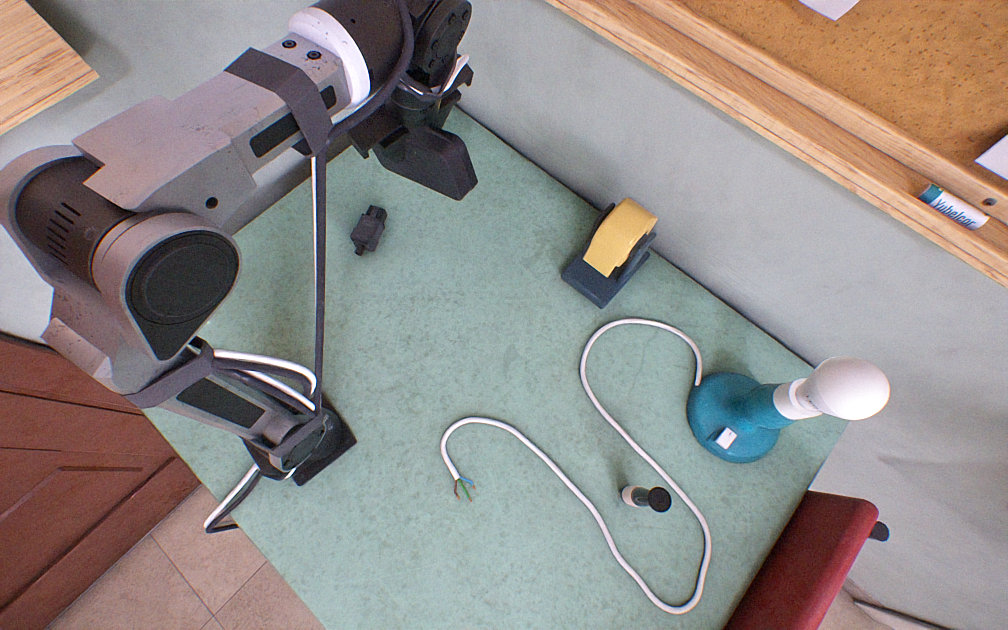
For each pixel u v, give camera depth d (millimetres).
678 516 555
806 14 343
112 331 226
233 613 1140
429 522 545
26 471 749
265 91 238
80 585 1108
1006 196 334
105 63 473
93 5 436
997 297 402
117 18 456
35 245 215
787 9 349
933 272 426
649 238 550
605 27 410
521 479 565
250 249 670
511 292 656
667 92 483
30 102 403
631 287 664
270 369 322
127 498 1028
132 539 1153
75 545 992
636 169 600
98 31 452
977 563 709
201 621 1133
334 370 608
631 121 546
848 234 457
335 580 521
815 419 601
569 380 612
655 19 420
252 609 1144
